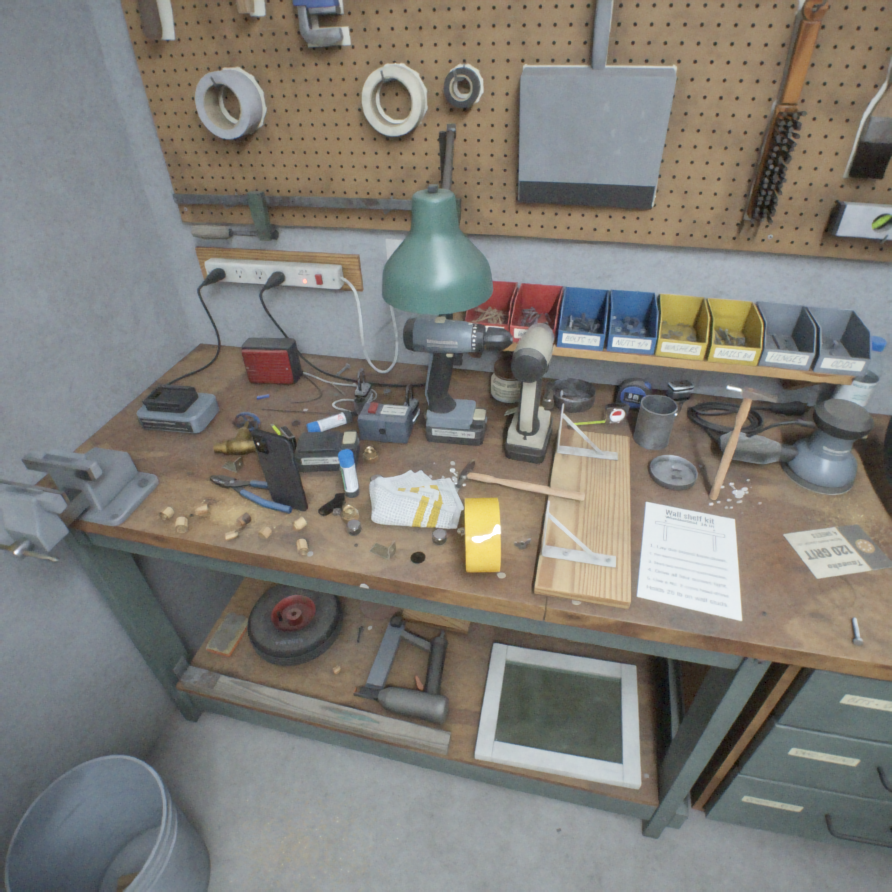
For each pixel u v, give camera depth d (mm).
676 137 948
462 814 1396
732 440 909
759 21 825
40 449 1102
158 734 1566
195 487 1057
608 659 1508
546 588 833
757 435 1050
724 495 1000
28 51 958
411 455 1114
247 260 1303
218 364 1422
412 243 692
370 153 1087
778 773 980
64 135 1057
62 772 1238
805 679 813
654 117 898
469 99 963
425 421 1203
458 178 1077
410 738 1326
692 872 1277
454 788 1445
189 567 1625
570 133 947
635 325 1148
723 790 1076
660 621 802
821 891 1230
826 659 755
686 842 1327
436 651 1496
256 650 1510
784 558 883
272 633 1507
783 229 993
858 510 959
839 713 834
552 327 1165
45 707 1178
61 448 1151
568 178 1004
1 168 948
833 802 1000
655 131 914
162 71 1080
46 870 1110
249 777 1476
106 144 1156
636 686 1416
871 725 834
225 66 1048
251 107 1036
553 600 837
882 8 777
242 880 1290
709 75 883
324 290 1329
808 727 874
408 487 1005
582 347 1093
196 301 1438
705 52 866
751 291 1097
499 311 1231
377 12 939
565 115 928
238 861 1322
